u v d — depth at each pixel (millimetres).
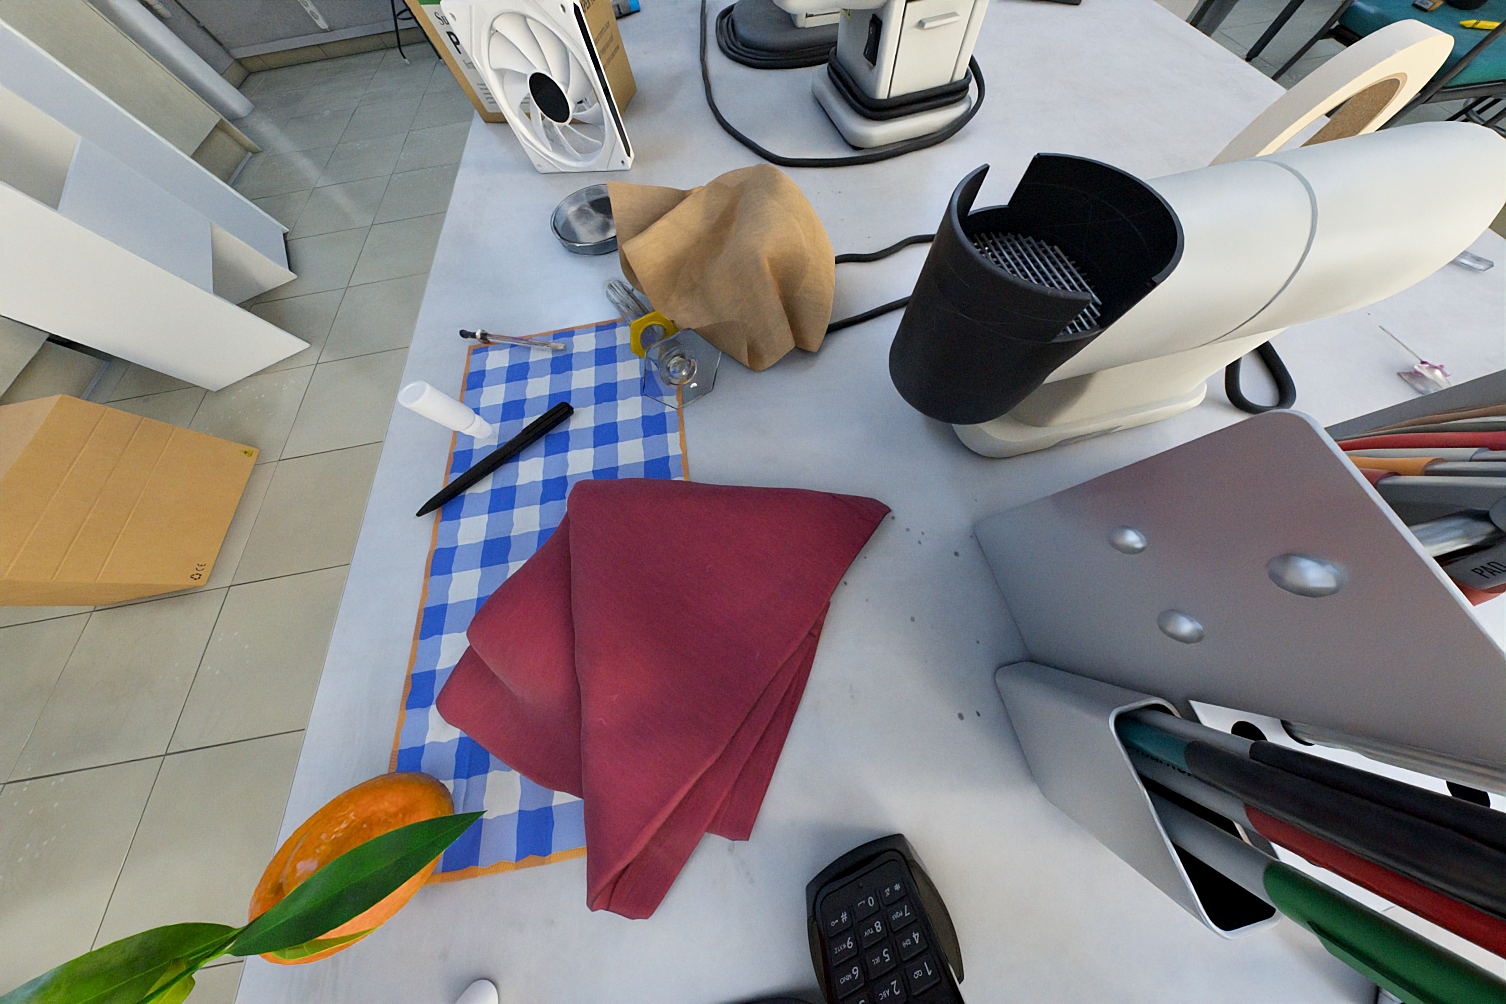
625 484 212
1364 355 242
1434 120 1483
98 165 1055
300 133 2032
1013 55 424
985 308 115
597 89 318
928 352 148
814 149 374
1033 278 140
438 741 188
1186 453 97
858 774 172
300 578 1015
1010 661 187
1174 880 102
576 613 178
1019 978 143
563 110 335
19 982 712
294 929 114
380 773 184
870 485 229
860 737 178
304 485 1133
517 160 401
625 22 526
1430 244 124
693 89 438
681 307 265
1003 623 194
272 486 1139
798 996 145
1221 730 108
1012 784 167
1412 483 86
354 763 187
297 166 1893
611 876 143
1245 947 142
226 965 707
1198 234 114
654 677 180
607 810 154
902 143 369
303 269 1555
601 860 145
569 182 378
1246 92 368
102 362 1386
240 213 1472
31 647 982
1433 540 76
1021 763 170
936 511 220
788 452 242
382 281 1491
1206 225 114
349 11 2259
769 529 202
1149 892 150
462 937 158
